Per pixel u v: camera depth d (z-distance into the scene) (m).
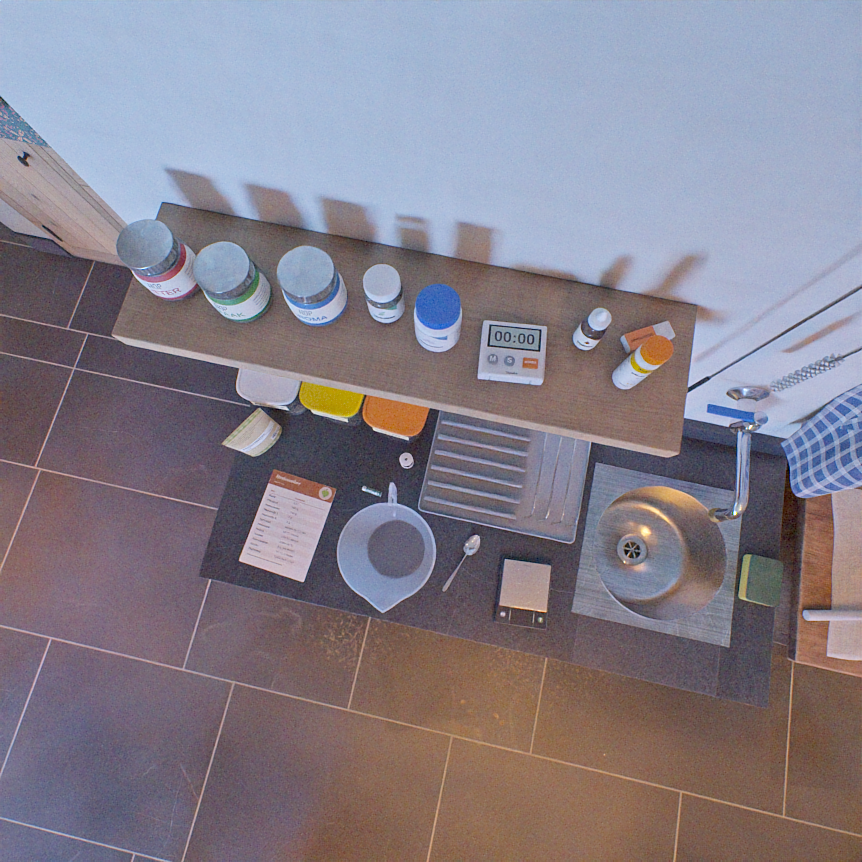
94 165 0.614
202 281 0.549
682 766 1.724
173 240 0.562
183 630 1.832
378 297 0.552
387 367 0.606
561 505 1.062
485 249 0.606
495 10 0.336
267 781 1.725
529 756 1.734
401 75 0.399
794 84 0.341
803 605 1.027
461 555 1.045
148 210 0.689
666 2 0.310
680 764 1.725
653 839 1.678
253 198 0.607
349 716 1.766
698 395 0.903
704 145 0.401
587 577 1.032
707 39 0.325
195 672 1.802
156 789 1.723
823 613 1.005
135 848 1.686
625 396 0.596
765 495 1.065
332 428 1.105
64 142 0.582
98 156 0.594
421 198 0.540
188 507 1.927
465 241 0.599
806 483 0.852
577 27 0.335
